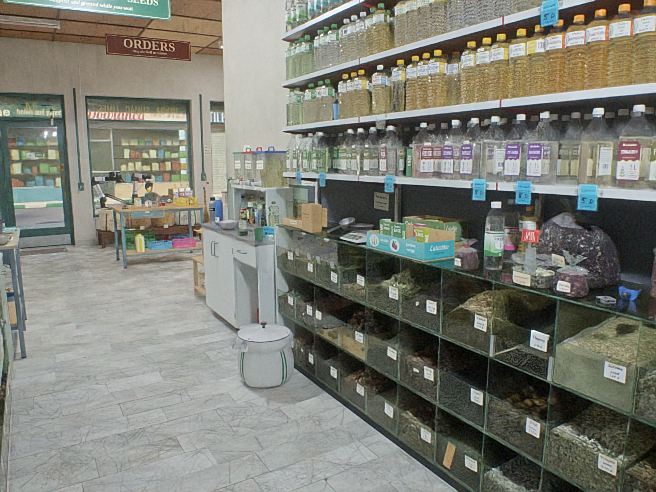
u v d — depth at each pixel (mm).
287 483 2203
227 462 2358
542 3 1710
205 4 6135
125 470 2284
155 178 19997
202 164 9329
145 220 8533
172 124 19724
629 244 1822
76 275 6232
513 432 1852
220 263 4217
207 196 9494
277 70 4189
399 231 2362
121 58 8353
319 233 3675
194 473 2270
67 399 2970
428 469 2297
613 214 1865
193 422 2725
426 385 2265
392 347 2507
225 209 6073
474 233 2482
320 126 3092
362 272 2916
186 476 2247
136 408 2874
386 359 2509
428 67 2256
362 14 2693
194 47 8522
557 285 1644
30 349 3761
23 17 6401
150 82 8658
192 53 8964
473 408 2018
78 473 2251
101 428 2648
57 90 7917
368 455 2415
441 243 2238
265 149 4535
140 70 8542
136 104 8918
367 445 2502
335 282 2875
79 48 7994
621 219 1840
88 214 8433
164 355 3671
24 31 7091
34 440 2515
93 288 5596
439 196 2671
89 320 4467
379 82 2580
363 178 2747
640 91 1462
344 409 2872
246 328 3242
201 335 4096
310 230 3089
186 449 2464
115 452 2429
